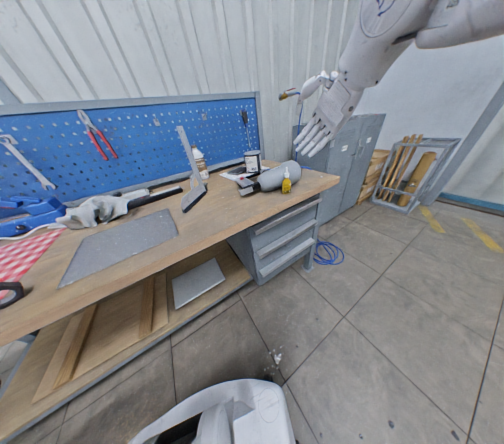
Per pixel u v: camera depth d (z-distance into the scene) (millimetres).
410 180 1531
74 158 663
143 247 451
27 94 606
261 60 1022
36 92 622
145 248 446
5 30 538
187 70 844
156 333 785
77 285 359
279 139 1383
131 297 968
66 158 650
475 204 1577
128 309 903
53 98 652
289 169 629
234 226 495
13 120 543
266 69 1065
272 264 818
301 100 320
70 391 639
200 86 896
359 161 1377
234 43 903
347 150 1185
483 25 121
